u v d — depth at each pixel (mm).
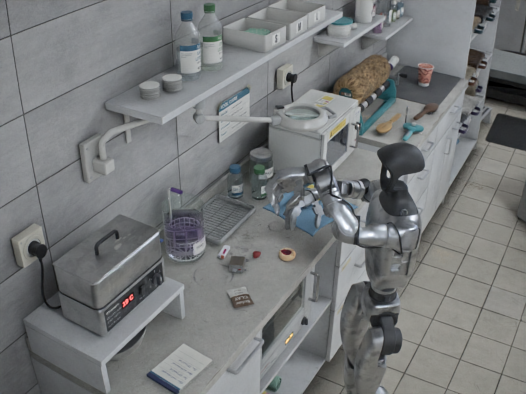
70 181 1730
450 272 3455
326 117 2041
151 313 1707
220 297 1955
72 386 1704
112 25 1698
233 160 2510
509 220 3885
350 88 2875
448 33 3517
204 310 1904
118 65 1769
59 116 1623
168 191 2047
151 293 1751
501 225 3838
